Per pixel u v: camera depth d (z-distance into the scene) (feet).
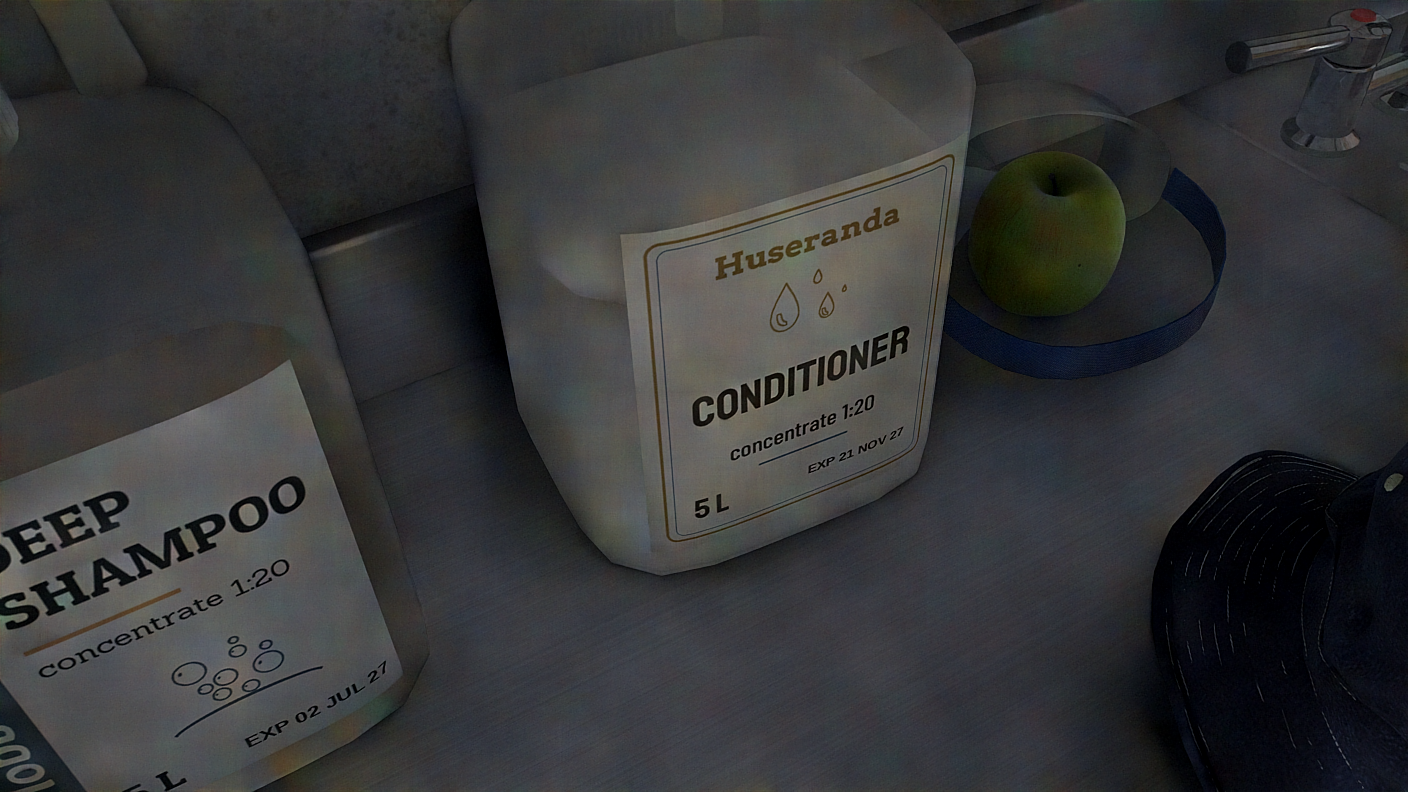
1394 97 2.395
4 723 1.123
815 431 1.499
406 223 1.723
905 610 1.546
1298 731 1.229
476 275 1.836
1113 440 1.758
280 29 1.529
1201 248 2.096
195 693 1.225
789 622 1.538
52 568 1.045
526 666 1.502
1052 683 1.458
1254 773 1.257
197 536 1.108
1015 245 1.860
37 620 1.069
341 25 1.566
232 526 1.123
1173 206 2.051
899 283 1.399
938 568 1.594
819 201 1.258
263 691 1.276
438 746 1.423
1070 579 1.573
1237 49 2.049
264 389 1.063
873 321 1.418
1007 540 1.626
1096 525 1.640
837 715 1.435
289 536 1.172
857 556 1.614
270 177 1.642
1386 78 2.277
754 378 1.387
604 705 1.457
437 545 1.654
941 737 1.409
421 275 1.785
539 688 1.478
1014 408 1.815
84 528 1.038
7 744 1.142
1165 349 1.882
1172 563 1.454
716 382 1.364
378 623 1.336
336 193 1.707
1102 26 2.225
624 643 1.523
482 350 1.932
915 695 1.452
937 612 1.542
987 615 1.536
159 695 1.200
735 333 1.327
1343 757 1.179
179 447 1.041
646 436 1.395
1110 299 2.000
